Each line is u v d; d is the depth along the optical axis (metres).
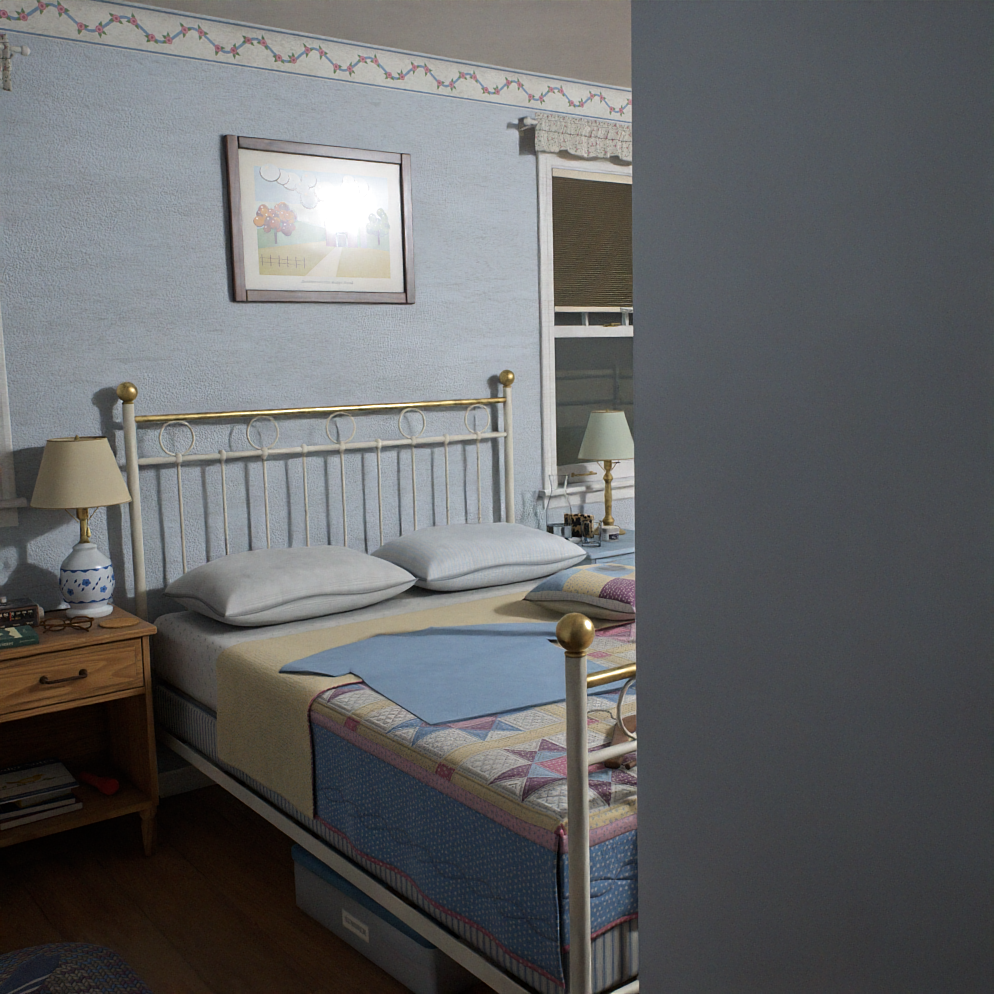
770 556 0.666
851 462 0.613
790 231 0.632
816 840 0.658
